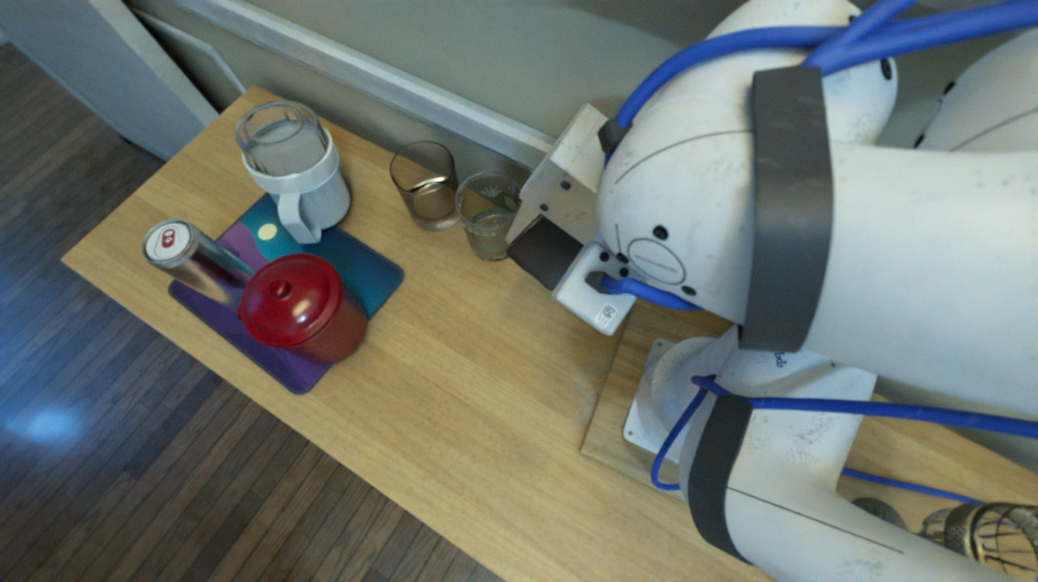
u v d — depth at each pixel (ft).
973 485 1.600
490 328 1.886
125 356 4.524
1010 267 0.316
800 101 0.417
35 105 5.966
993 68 0.437
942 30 0.402
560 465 1.664
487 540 1.572
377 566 3.727
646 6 1.053
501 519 1.597
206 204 2.181
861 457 1.646
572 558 1.543
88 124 5.804
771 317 0.437
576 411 1.740
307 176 1.739
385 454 1.696
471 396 1.774
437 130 2.002
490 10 1.303
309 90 2.354
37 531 3.903
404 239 2.071
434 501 1.626
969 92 0.443
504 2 1.255
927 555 0.564
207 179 2.242
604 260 0.743
